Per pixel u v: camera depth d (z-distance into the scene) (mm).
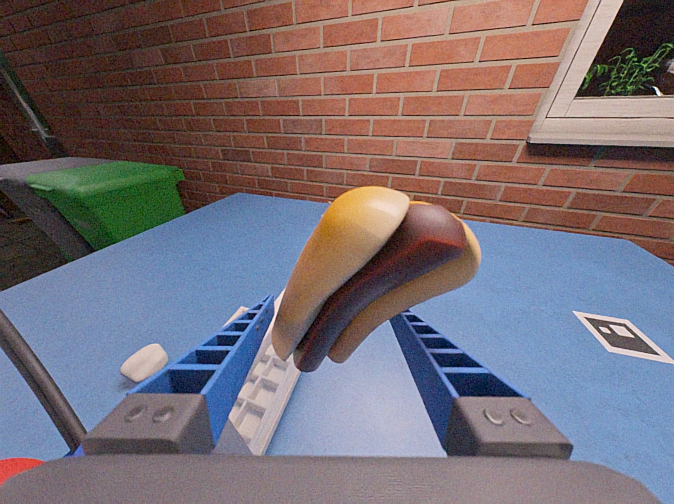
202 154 1296
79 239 1323
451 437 64
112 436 51
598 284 511
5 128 2559
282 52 873
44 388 118
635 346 372
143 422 54
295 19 803
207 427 64
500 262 588
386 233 56
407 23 702
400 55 748
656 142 621
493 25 639
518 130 738
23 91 2248
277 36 849
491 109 735
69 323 413
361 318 121
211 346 84
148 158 1488
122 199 1074
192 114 1176
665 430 272
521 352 363
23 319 421
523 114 713
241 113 1070
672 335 391
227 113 1097
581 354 360
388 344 375
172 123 1257
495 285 507
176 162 1409
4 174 1101
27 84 1546
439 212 59
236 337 93
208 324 411
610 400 301
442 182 907
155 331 397
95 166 1175
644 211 729
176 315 430
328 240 66
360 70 812
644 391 311
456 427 61
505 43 649
